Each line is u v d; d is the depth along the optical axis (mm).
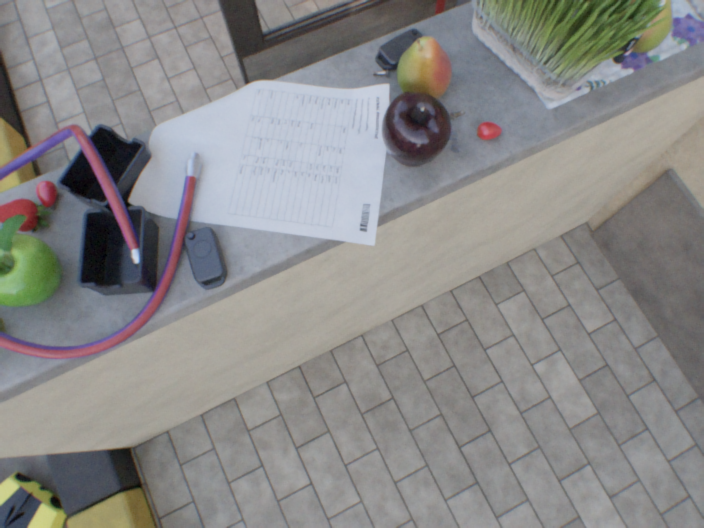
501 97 657
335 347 1465
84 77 1727
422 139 547
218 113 642
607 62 672
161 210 599
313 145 630
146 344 679
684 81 693
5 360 546
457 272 1298
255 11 1396
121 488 1230
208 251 571
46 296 533
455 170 623
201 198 607
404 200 610
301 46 1591
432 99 556
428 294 1389
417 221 759
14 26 1793
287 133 636
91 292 570
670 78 671
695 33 690
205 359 893
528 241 1388
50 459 1234
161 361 780
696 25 694
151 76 1731
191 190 595
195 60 1753
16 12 1812
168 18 1809
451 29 690
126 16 1810
